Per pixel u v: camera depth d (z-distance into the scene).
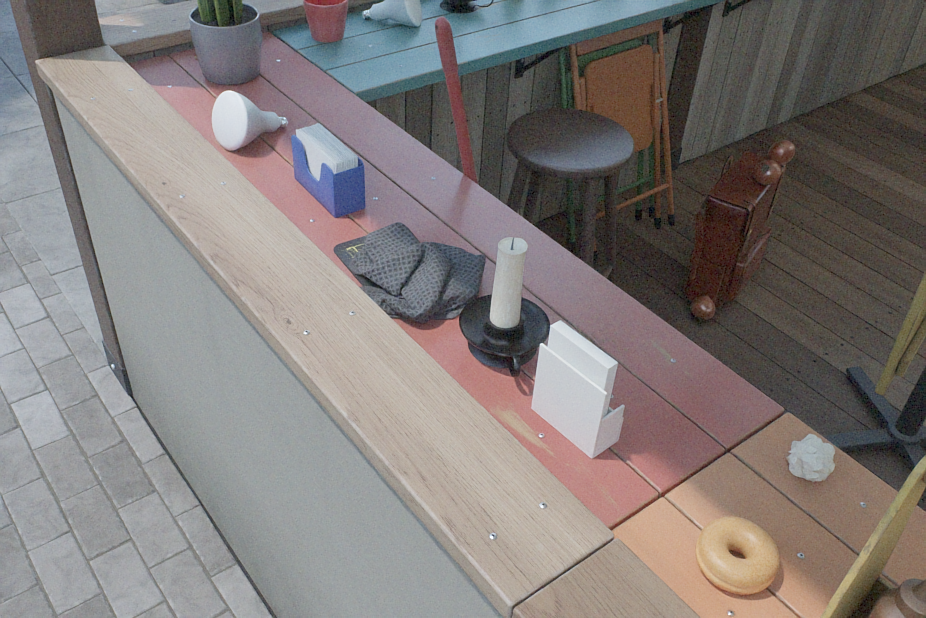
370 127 1.822
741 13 3.358
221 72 1.906
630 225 3.304
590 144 2.252
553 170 2.158
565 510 1.037
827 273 3.135
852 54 4.060
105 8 4.608
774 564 1.009
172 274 1.662
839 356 2.795
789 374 2.718
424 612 1.217
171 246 1.596
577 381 1.123
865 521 1.110
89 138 1.808
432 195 1.636
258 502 1.765
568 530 1.015
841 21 3.841
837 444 2.453
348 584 1.464
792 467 1.153
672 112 3.407
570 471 1.147
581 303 1.415
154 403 2.293
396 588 1.276
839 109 4.145
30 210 3.177
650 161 3.196
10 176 3.342
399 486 1.068
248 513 1.873
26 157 3.452
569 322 1.380
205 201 1.493
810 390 2.669
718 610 1.002
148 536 2.154
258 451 1.623
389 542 1.229
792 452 1.155
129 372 2.429
